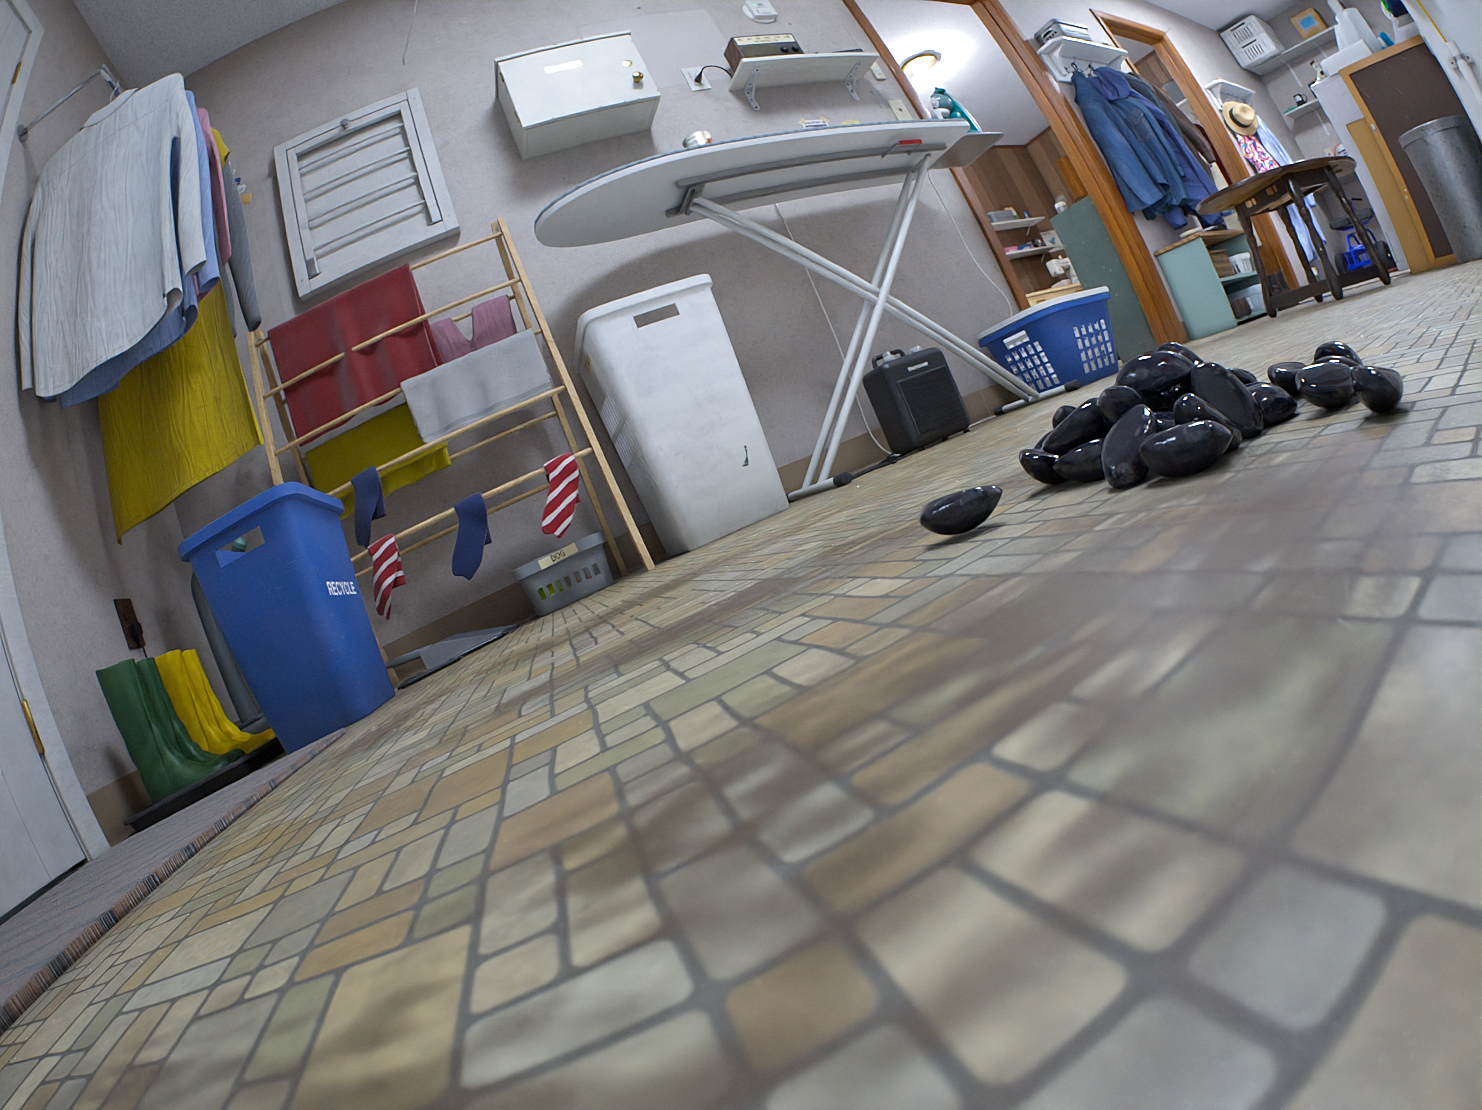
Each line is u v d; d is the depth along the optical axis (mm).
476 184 1544
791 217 1847
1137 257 2400
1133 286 2510
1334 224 3064
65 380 669
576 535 1670
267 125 1288
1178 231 2492
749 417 1404
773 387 1833
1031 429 831
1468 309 288
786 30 1837
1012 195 5218
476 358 1308
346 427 1465
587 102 1466
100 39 648
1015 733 112
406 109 1417
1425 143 948
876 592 274
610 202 1383
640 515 1722
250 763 801
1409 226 1371
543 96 1425
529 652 686
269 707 769
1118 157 2196
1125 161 2176
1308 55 2632
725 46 1767
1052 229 5367
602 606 895
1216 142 2877
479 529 1275
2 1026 76
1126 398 269
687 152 1308
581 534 1674
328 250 1408
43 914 273
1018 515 303
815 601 310
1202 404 218
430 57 1452
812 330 1869
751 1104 55
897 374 1575
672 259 1734
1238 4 2558
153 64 945
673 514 1380
